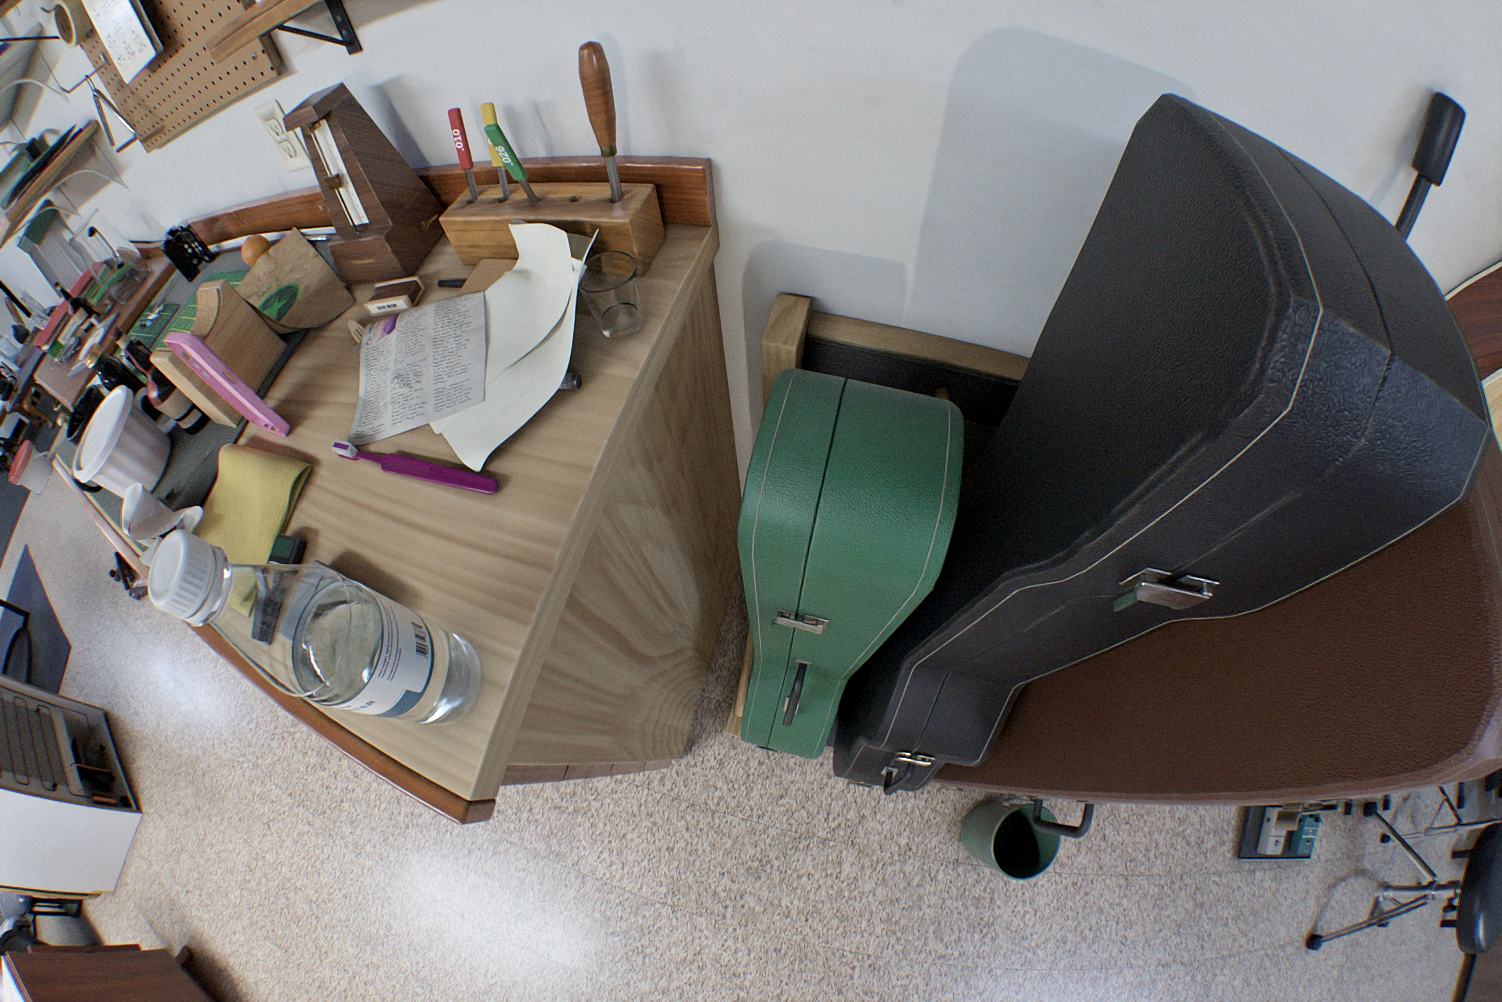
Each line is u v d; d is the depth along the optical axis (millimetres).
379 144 419
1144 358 176
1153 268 170
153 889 778
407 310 444
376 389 429
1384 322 83
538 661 344
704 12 319
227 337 394
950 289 500
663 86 386
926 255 474
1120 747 356
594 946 861
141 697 1095
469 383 415
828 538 338
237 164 519
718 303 618
